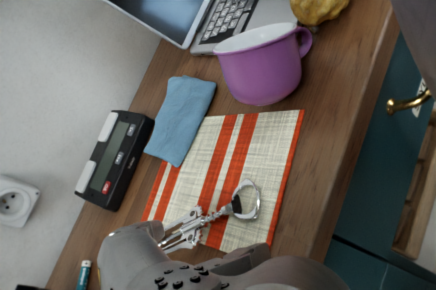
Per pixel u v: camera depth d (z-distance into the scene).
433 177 0.674
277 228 0.329
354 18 0.369
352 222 0.382
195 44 0.574
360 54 0.344
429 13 0.107
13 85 0.569
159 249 0.225
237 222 0.365
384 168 0.415
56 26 0.600
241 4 0.520
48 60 0.598
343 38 0.369
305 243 0.303
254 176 0.374
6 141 0.572
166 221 0.450
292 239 0.313
